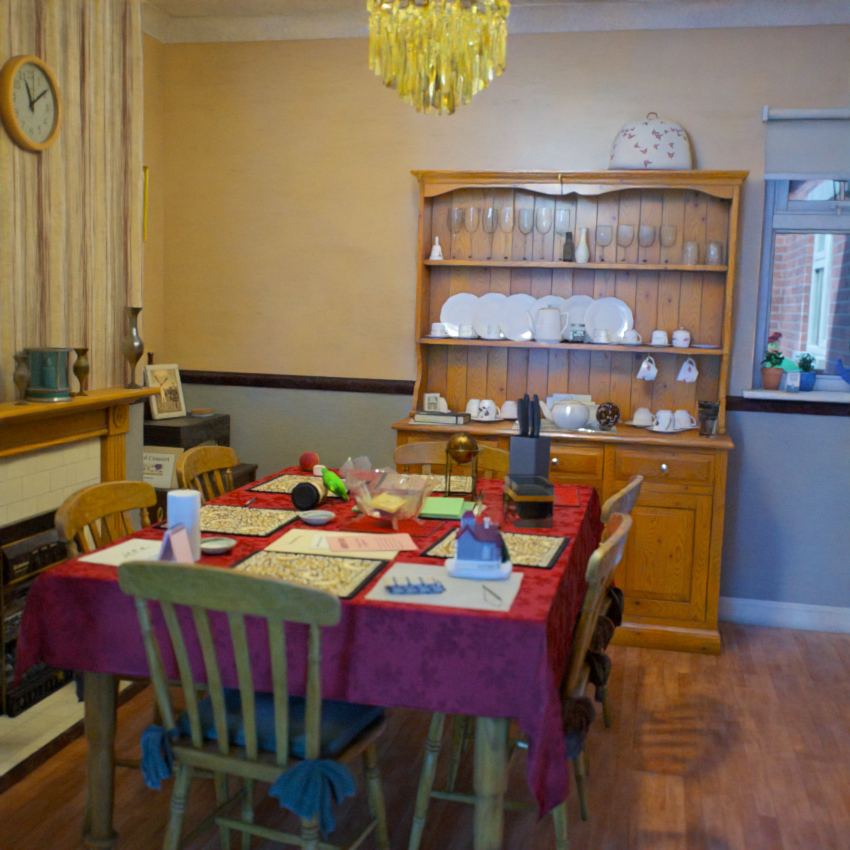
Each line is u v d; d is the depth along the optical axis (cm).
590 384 440.4
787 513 431.2
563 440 403.1
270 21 454.7
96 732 221.1
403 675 199.8
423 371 448.1
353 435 470.6
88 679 220.2
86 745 301.6
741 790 285.7
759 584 436.8
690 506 394.7
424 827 260.3
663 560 399.3
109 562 224.6
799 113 408.4
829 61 409.2
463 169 446.4
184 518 225.8
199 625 191.8
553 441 404.0
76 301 345.5
